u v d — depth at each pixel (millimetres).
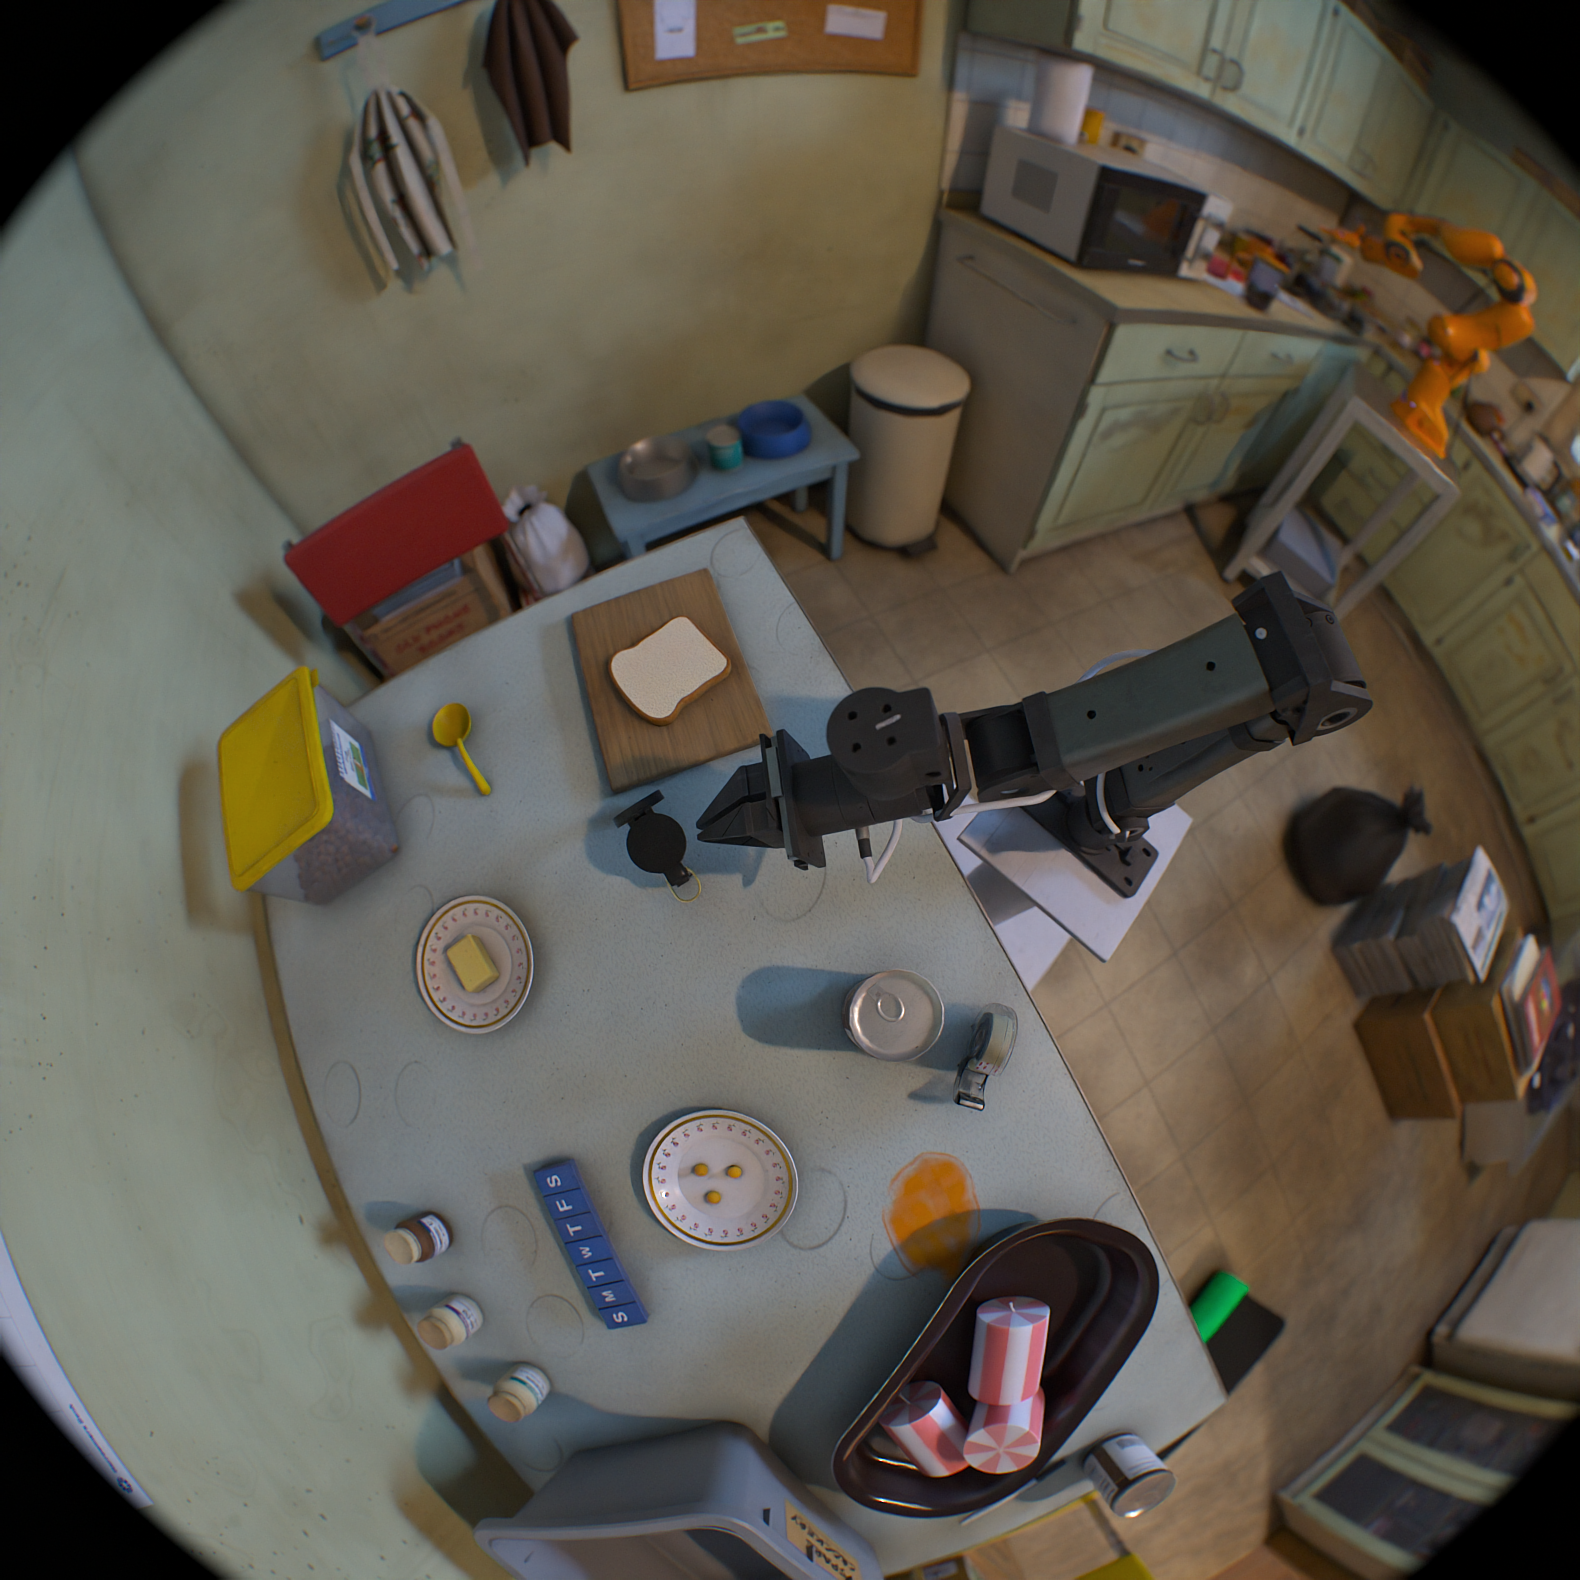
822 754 644
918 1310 444
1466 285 713
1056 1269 452
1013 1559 566
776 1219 469
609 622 685
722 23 435
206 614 623
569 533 1277
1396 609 1642
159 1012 350
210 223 300
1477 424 931
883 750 379
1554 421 686
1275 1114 1129
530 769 636
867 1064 536
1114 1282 432
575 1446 359
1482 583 1167
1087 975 1278
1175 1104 1161
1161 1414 362
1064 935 1299
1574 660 854
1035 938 1297
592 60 440
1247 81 394
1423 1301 778
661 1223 476
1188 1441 759
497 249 738
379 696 671
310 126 274
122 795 387
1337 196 913
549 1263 452
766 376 1343
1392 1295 830
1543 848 1153
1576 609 784
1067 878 665
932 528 1670
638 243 870
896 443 1316
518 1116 507
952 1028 547
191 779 529
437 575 1040
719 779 634
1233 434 1380
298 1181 431
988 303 1112
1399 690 1590
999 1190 489
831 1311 445
